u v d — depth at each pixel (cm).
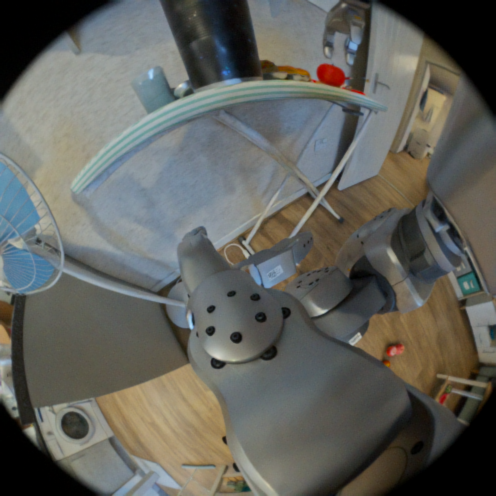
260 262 11.4
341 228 92.0
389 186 101.5
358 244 27.7
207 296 6.7
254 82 8.3
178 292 89.6
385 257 10.3
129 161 31.3
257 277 12.2
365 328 12.4
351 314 12.4
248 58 5.8
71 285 28.4
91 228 35.7
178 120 10.0
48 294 15.7
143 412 48.0
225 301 5.9
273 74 10.6
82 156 17.9
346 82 30.2
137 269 68.5
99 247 43.3
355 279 16.3
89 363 18.3
